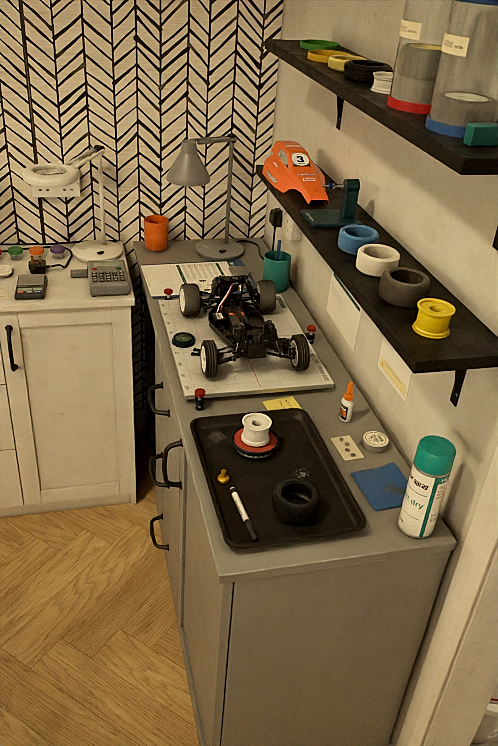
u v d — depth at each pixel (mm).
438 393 1305
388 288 1161
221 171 2258
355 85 1221
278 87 2132
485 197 1112
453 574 1300
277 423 1503
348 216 1492
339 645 1354
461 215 1184
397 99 1071
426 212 1300
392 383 1495
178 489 1683
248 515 1263
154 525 2342
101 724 1755
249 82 2126
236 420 1489
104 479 2308
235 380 1589
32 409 2094
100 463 2267
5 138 2051
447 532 1262
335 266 1312
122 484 2328
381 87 1176
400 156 1385
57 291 1957
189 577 1664
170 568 2006
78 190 2149
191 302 1776
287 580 1207
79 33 1947
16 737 1714
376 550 1214
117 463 2284
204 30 2017
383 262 1247
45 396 2079
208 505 1280
